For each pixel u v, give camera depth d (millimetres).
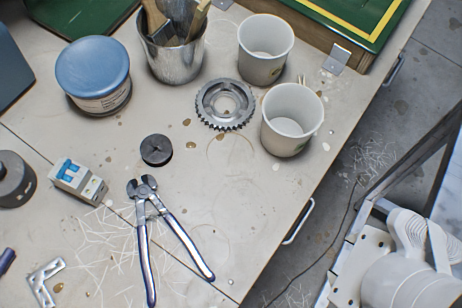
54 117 713
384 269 375
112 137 703
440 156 1676
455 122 859
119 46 679
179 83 745
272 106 689
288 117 729
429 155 1053
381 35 734
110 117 718
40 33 787
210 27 811
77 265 613
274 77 744
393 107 1761
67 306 588
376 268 386
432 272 340
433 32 1956
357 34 729
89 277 607
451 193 742
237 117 719
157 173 680
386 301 352
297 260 1475
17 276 600
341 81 774
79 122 711
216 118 720
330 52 787
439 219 720
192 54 678
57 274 606
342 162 1642
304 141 649
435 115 1757
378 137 1697
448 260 358
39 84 739
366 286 385
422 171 1644
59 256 611
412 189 1609
